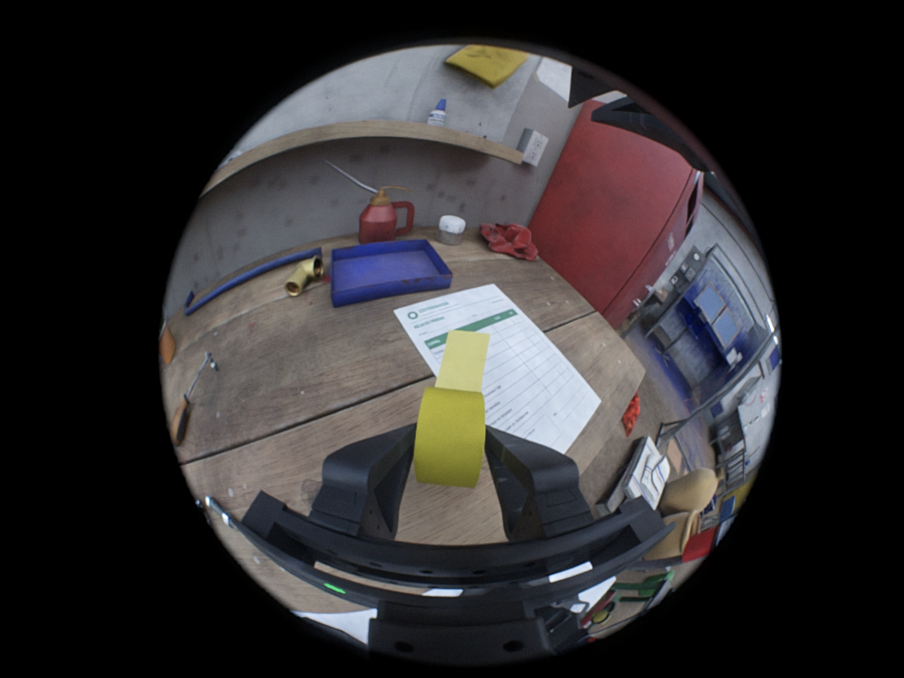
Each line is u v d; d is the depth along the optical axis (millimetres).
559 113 325
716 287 1551
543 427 252
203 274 164
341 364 226
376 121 172
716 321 1693
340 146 233
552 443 241
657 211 325
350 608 61
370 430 195
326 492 51
